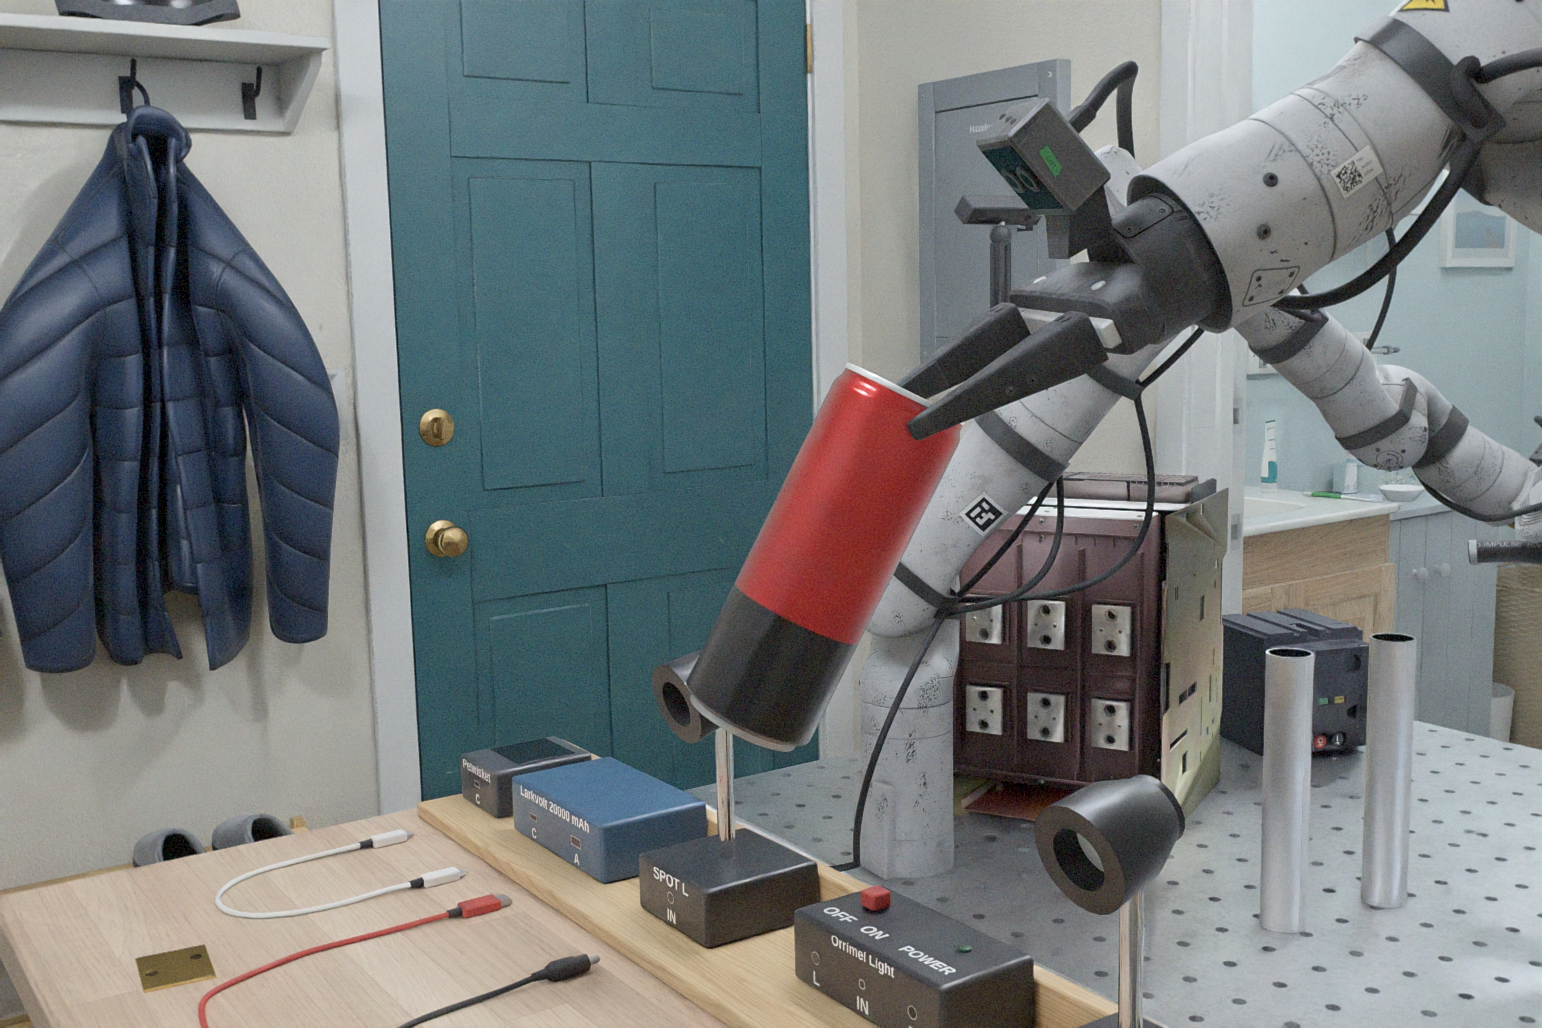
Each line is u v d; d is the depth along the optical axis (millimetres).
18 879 2324
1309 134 618
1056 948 1355
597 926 1045
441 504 2649
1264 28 3726
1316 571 3242
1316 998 1248
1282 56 3774
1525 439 4543
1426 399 1509
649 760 2942
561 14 2684
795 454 3063
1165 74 2410
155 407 2226
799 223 3011
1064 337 589
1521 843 1582
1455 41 617
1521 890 1459
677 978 960
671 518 2915
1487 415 4443
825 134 3005
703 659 636
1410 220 4138
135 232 2212
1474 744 1925
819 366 3058
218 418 2295
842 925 918
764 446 3027
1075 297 613
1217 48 2395
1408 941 1352
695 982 949
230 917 1096
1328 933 1373
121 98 2224
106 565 2245
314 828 2579
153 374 2223
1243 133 627
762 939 1010
